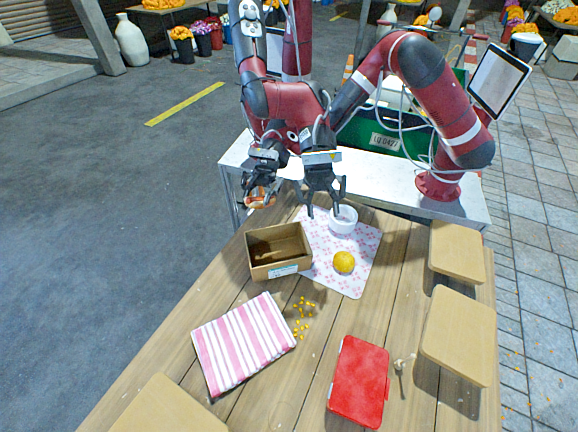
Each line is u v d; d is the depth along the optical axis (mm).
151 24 5272
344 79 3408
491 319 625
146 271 1635
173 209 1998
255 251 837
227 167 1276
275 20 5883
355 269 808
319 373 617
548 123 3133
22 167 2292
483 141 753
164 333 668
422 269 817
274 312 697
